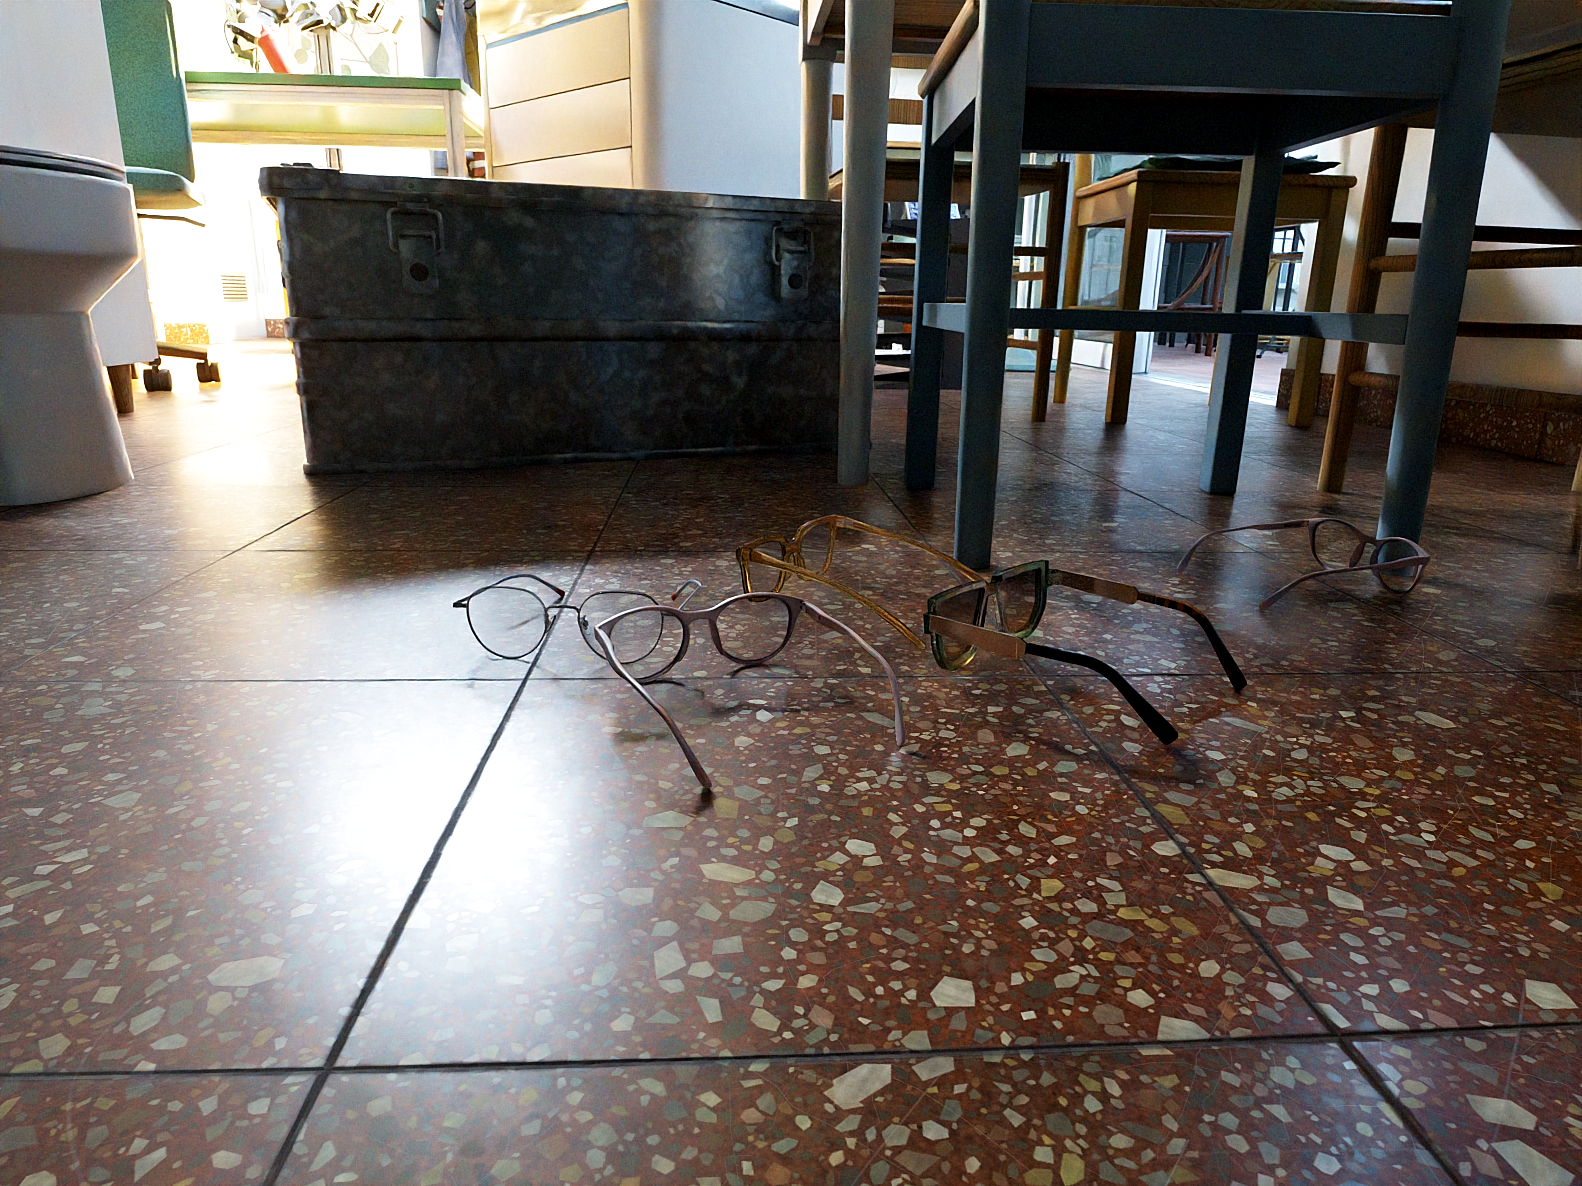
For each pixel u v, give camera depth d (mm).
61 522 933
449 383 1228
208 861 382
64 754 467
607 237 1256
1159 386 2799
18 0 1434
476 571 793
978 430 800
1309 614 722
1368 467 1416
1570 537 993
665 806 432
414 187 1143
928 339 1132
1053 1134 264
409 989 314
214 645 616
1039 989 320
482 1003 309
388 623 664
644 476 1227
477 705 534
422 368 1211
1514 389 942
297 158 4623
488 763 468
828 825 419
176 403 1938
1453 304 774
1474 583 814
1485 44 728
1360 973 330
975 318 783
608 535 920
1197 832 418
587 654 614
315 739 489
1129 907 365
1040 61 745
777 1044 295
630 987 318
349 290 1155
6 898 355
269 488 1112
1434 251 771
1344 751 498
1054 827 420
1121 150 1079
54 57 1516
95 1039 289
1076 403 2255
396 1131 260
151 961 324
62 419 1028
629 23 2174
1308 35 738
